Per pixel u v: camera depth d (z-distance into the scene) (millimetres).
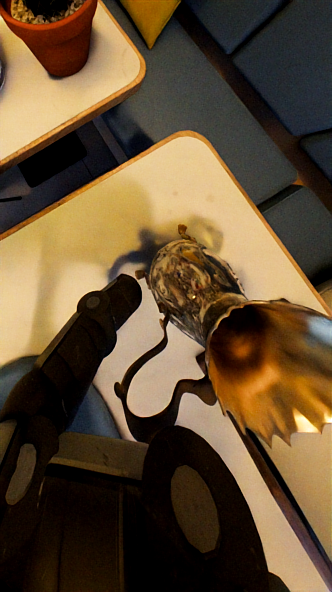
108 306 70
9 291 170
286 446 127
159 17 429
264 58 399
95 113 204
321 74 335
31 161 938
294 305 74
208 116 470
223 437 145
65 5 136
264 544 134
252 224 168
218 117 468
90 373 54
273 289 159
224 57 510
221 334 118
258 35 390
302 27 326
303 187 440
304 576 131
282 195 447
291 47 352
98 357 59
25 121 194
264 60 401
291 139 466
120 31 206
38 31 126
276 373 83
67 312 164
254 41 400
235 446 144
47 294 168
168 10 416
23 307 167
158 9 416
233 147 455
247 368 88
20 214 916
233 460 143
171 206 174
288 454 126
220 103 473
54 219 177
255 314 96
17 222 910
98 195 179
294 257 411
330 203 464
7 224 912
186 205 173
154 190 177
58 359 53
